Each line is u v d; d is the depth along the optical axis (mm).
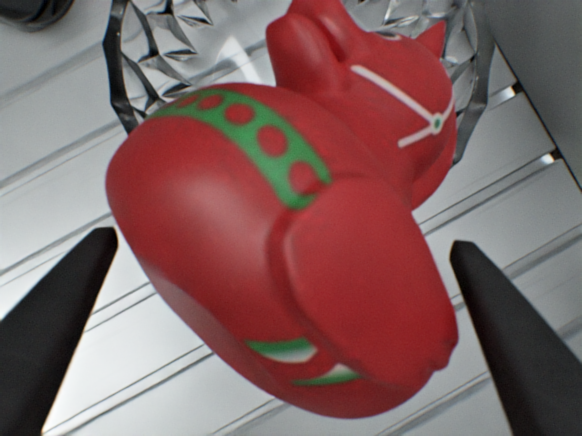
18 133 356
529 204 360
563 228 359
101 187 355
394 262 74
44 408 70
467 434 349
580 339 354
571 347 354
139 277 351
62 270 87
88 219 353
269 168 71
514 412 74
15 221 352
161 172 74
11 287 349
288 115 75
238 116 73
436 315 80
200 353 361
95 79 360
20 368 69
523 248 358
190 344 349
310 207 69
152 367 348
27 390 67
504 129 363
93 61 360
